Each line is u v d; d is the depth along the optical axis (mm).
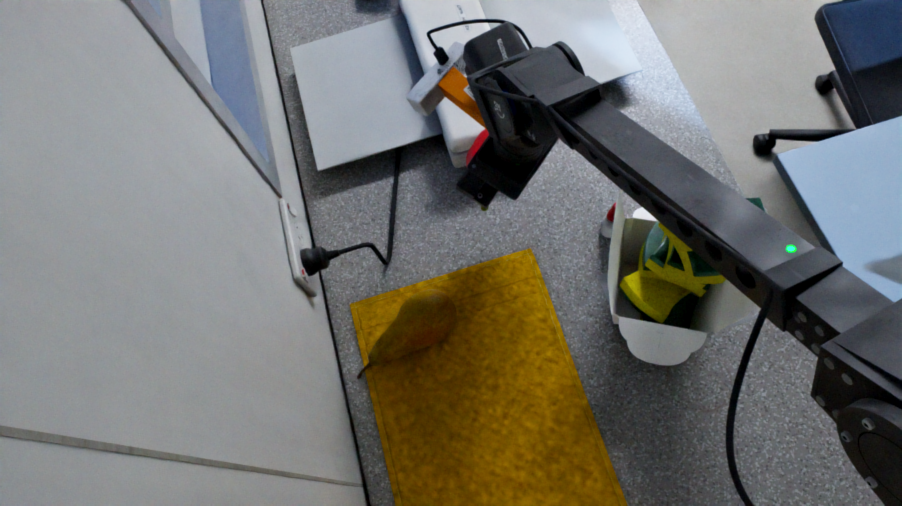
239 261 587
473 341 839
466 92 687
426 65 941
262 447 505
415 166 960
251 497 455
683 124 939
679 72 2041
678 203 388
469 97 687
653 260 726
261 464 492
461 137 884
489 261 882
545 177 929
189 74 596
